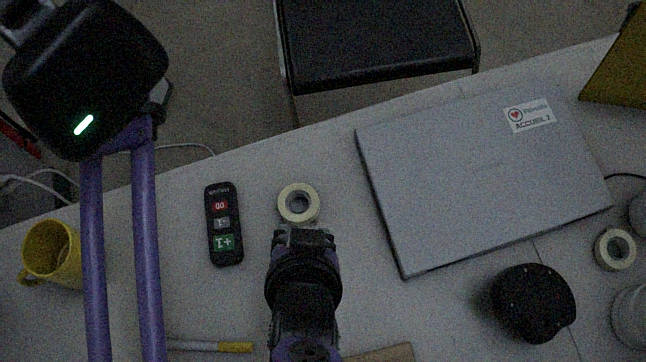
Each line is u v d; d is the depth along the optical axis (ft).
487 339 1.959
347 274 2.109
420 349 1.969
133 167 1.177
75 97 0.811
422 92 2.409
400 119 2.282
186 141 5.167
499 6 5.519
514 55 5.257
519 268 1.878
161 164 5.092
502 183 2.131
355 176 2.269
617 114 2.282
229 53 5.539
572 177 2.113
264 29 5.625
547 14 5.438
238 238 2.152
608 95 2.239
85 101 0.825
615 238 2.029
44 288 2.179
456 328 1.988
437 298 2.041
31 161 4.429
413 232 2.084
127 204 2.306
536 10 5.468
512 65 2.431
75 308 2.134
